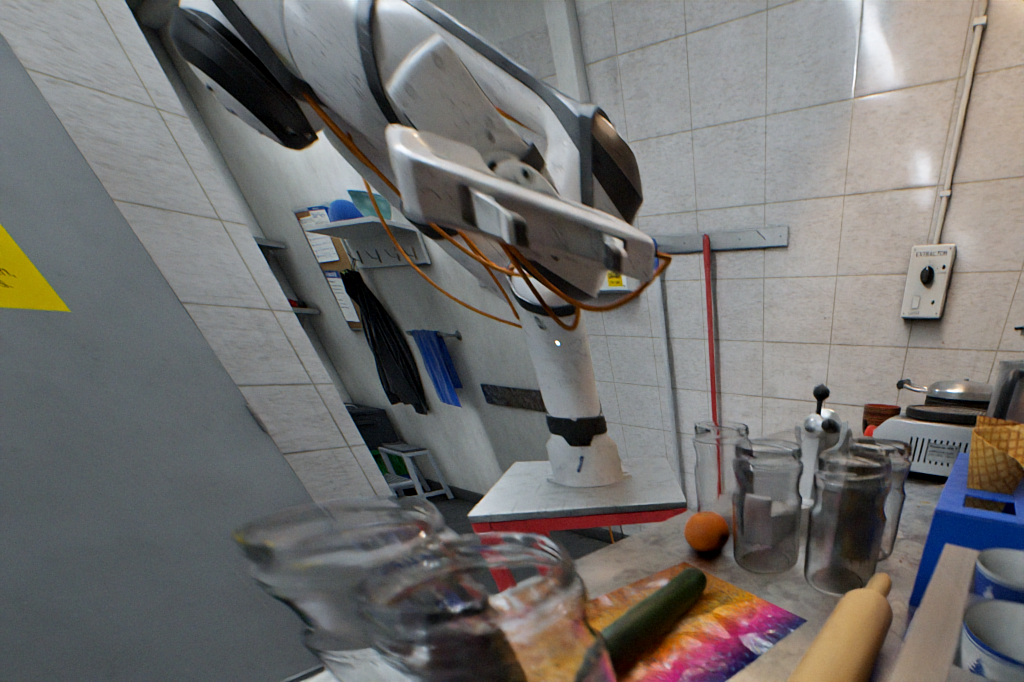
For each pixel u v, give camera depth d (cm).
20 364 71.2
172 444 86.8
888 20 102.9
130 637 89.0
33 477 74.9
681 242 151.2
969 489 45.1
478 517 69.8
